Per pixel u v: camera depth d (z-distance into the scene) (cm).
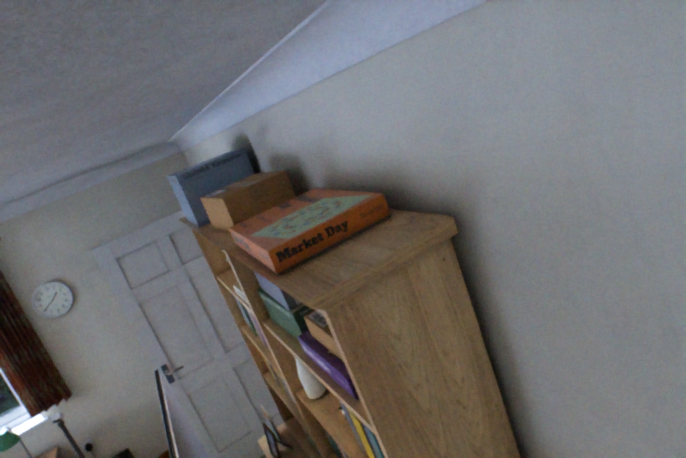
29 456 307.2
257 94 146.1
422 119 82.1
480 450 91.2
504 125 66.2
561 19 51.7
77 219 321.0
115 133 145.4
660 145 48.0
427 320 83.4
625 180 53.3
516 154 66.5
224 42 75.2
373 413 78.3
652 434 65.5
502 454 94.5
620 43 47.1
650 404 63.6
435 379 84.8
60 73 54.9
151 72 76.0
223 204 133.6
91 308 326.6
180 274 311.0
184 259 313.4
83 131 112.1
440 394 85.5
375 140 99.1
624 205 54.8
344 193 108.4
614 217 56.7
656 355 59.4
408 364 81.6
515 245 75.0
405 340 81.2
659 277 54.5
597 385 71.6
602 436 75.5
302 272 82.5
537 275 73.4
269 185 139.8
